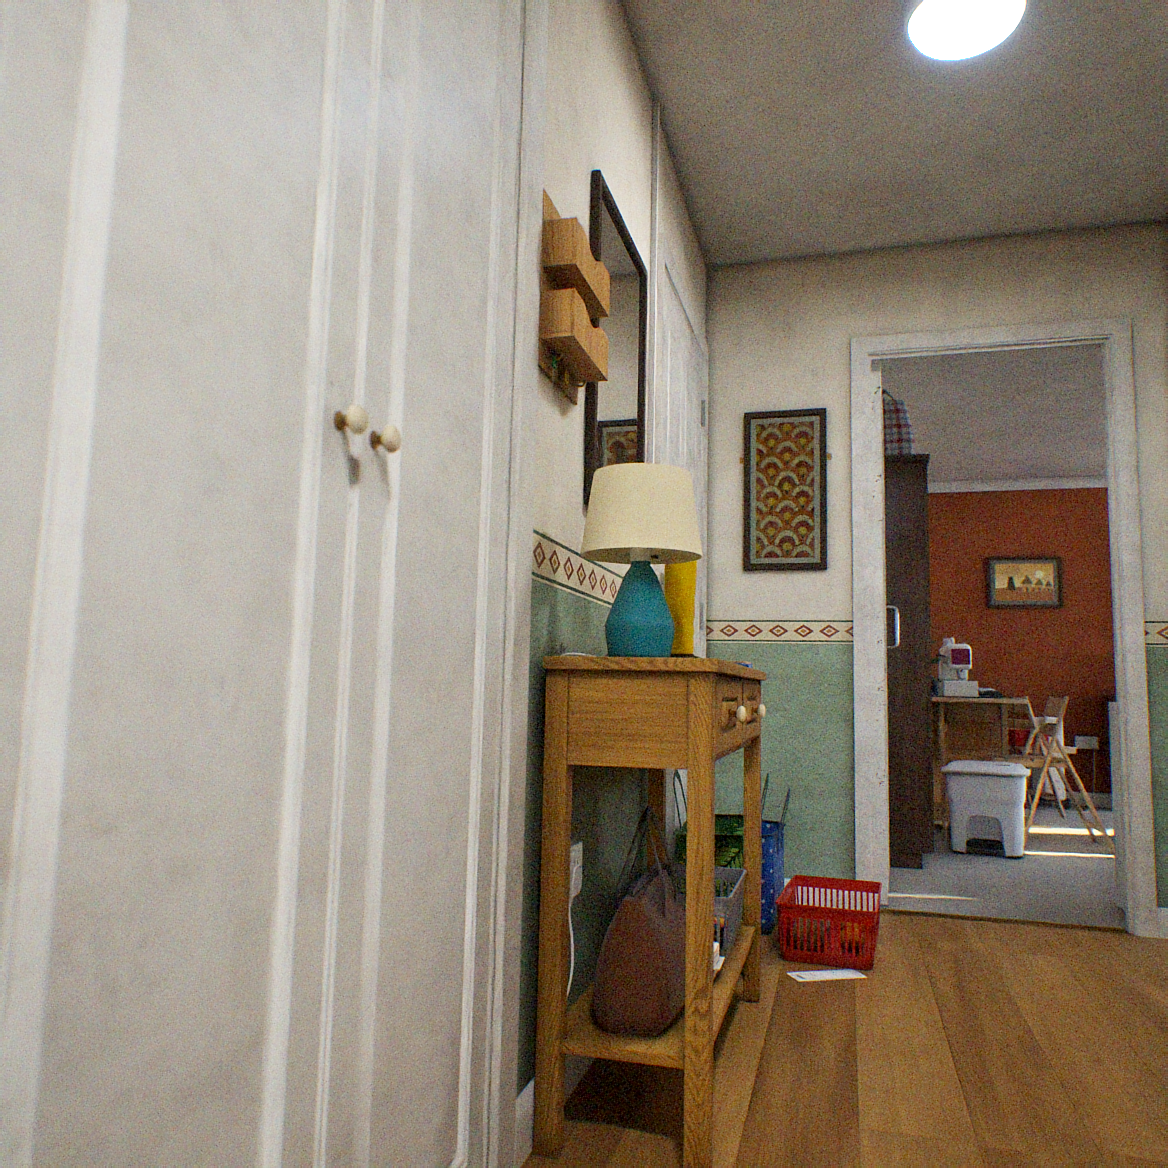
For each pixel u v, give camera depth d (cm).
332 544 96.9
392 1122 108.7
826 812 330.4
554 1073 150.6
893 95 258.7
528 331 153.0
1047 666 688.3
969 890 365.0
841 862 327.1
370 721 104.3
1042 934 299.1
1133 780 304.7
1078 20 228.5
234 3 82.0
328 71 98.4
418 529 116.6
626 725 154.3
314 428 94.1
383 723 108.1
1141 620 308.9
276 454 87.5
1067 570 692.1
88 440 65.8
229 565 80.7
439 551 122.6
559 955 152.5
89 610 65.7
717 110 267.2
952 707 534.8
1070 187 302.9
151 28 72.1
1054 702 495.2
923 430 582.5
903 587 422.5
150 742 71.3
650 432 252.8
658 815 238.2
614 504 160.5
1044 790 640.4
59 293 63.3
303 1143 90.8
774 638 342.2
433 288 121.5
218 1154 78.6
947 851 456.6
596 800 198.0
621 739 154.3
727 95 260.4
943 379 488.4
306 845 91.7
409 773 113.6
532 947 157.0
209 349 78.4
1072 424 562.4
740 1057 192.2
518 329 150.5
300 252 91.7
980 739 562.4
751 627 344.9
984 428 575.1
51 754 63.0
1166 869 300.2
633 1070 184.4
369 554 104.4
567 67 181.5
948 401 524.4
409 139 116.1
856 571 335.6
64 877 63.4
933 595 715.6
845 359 346.9
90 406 66.1
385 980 107.3
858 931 256.2
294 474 90.4
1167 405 315.6
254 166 84.6
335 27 99.0
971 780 449.4
